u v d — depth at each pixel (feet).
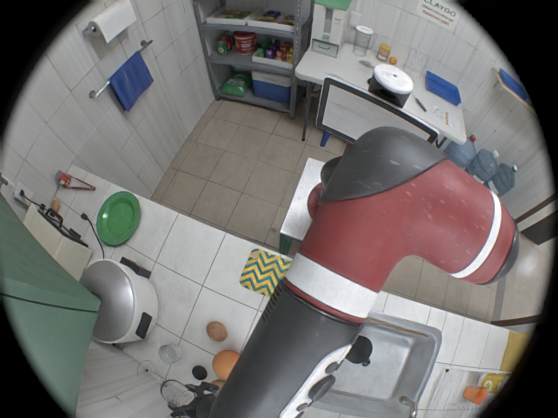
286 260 2.770
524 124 3.914
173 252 2.817
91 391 1.218
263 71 6.162
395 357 2.829
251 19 4.641
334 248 0.652
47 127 2.512
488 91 4.056
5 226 0.700
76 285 0.868
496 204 0.568
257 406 0.616
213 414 0.699
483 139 5.462
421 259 5.688
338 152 6.740
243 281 2.695
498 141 5.106
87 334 0.830
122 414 1.197
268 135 6.944
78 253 2.478
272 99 6.972
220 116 7.239
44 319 0.561
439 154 0.623
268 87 6.550
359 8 4.079
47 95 2.232
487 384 1.790
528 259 5.459
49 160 2.804
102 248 2.814
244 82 7.012
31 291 0.501
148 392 1.791
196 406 1.382
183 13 4.121
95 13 2.165
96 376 1.484
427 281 5.484
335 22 3.940
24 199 2.382
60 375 0.624
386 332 2.953
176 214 2.978
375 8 3.891
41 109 2.238
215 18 4.909
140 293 2.167
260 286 2.675
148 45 3.597
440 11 3.049
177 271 2.741
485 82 3.905
